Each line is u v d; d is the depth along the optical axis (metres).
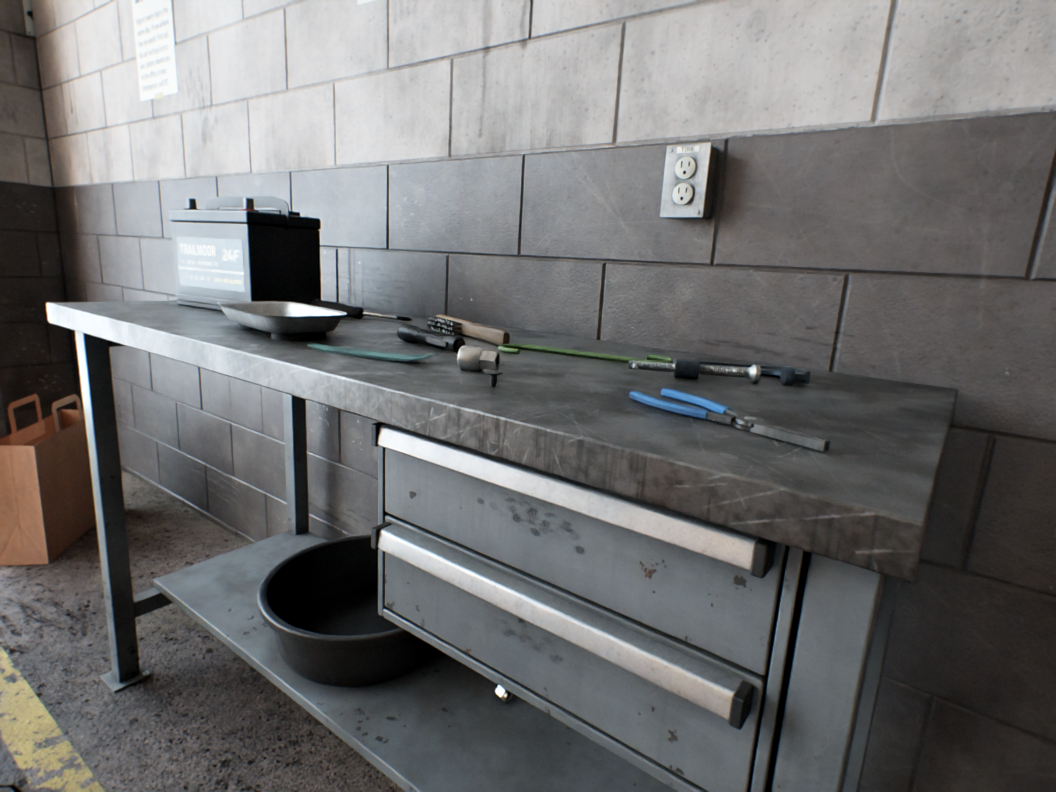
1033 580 0.793
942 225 0.796
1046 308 0.747
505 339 0.945
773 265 0.928
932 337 0.820
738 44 0.913
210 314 1.171
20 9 2.529
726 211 0.959
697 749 0.500
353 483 1.671
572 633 0.535
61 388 2.865
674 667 0.480
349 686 1.136
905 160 0.810
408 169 1.370
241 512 2.093
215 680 1.434
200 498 2.271
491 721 1.068
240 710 1.346
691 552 0.478
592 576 0.540
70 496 2.024
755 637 0.456
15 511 1.858
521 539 0.585
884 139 0.821
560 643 0.574
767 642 0.451
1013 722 0.829
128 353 2.482
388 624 1.323
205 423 2.159
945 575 0.851
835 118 0.851
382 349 0.861
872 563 0.367
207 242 1.219
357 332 1.027
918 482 0.415
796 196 0.895
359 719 1.058
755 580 0.450
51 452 1.921
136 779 1.164
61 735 1.258
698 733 0.498
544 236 1.174
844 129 0.849
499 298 1.264
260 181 1.733
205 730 1.287
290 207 1.664
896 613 0.896
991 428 0.796
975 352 0.795
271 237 1.192
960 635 0.851
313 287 1.298
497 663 0.630
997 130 0.750
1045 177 0.730
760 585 0.448
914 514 0.358
